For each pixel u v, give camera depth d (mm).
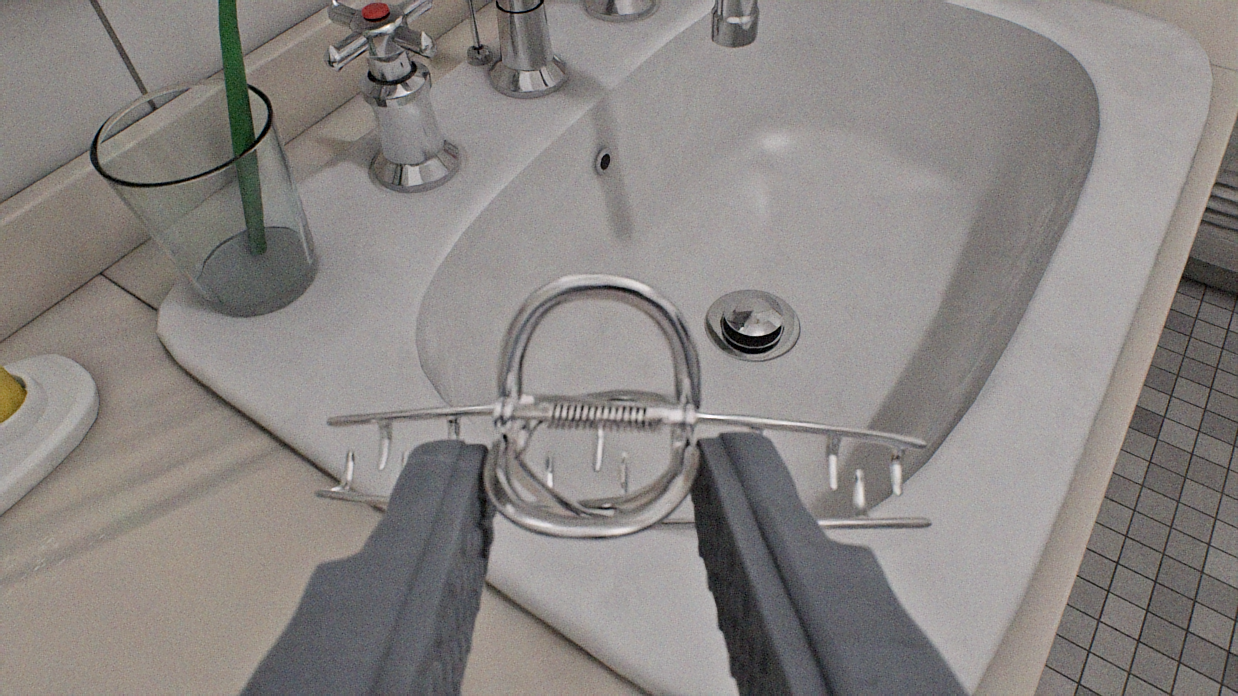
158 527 344
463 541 93
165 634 315
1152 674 1097
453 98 507
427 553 87
